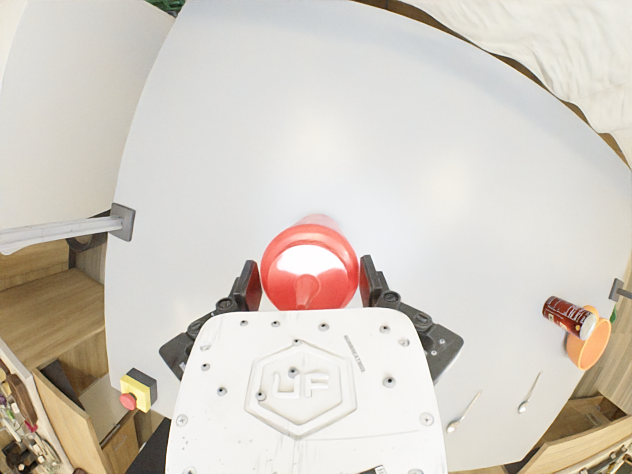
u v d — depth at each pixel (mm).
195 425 66
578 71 252
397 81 367
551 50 264
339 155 384
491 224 388
